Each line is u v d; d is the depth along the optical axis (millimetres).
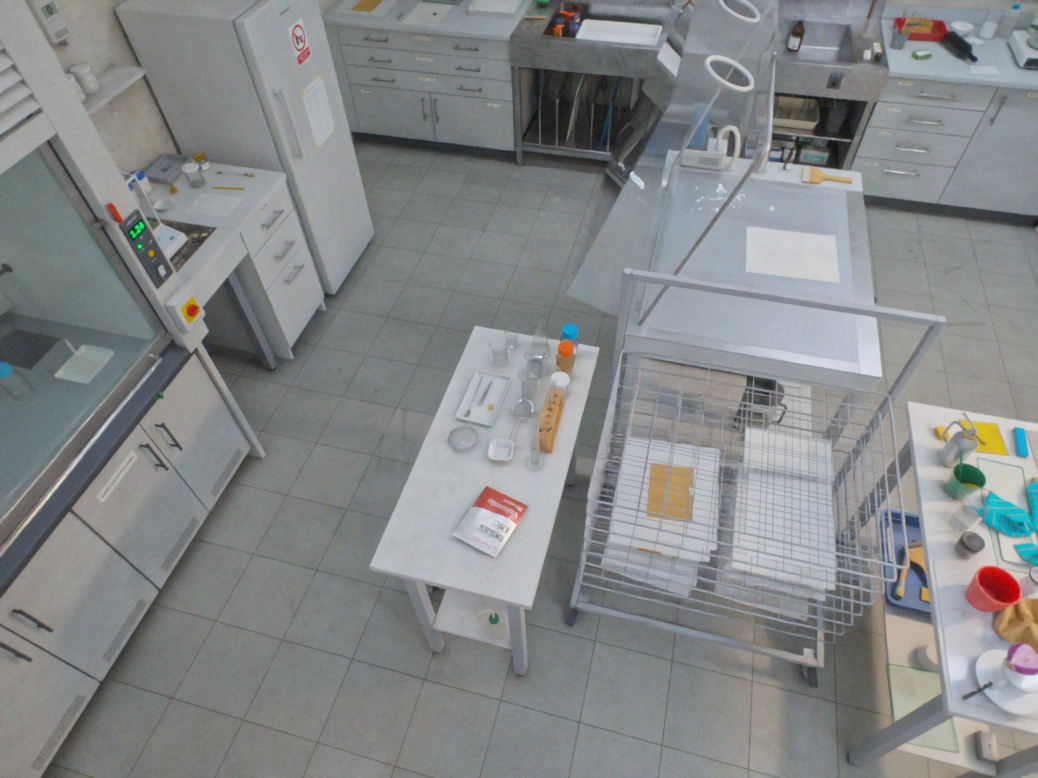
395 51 4364
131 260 2111
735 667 2518
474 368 2375
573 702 2450
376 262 4103
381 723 2418
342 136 3615
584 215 4369
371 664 2552
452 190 4585
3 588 1866
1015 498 1994
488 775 2304
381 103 4683
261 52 2840
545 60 4125
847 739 2353
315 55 3230
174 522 2663
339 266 3848
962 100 3722
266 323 3395
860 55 3807
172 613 2698
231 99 3005
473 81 4383
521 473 2087
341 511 2985
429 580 1865
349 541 2888
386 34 4293
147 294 2230
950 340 3582
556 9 4326
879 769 2291
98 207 1958
